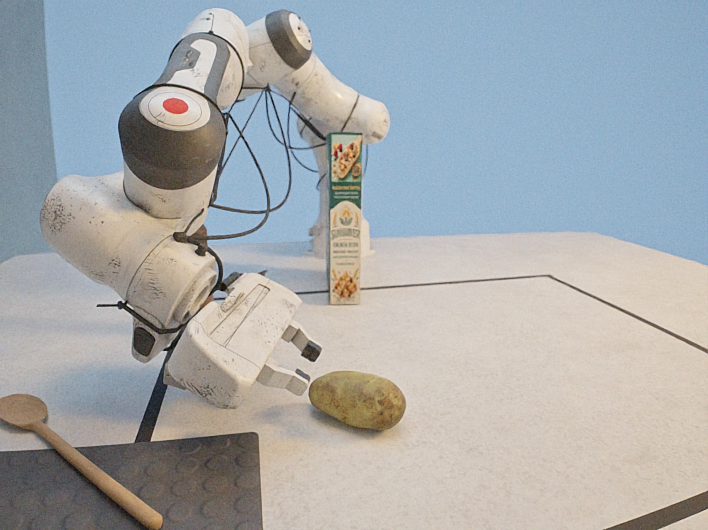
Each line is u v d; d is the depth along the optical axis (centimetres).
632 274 98.1
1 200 339.1
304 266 100.9
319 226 106.9
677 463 36.8
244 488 34.6
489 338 64.1
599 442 40.5
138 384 49.9
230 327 39.5
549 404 47.2
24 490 32.2
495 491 34.8
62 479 34.0
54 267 97.3
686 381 51.0
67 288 82.9
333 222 72.8
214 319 38.0
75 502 31.7
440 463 38.3
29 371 51.3
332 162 70.1
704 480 34.4
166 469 36.2
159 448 38.9
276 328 43.3
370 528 31.3
